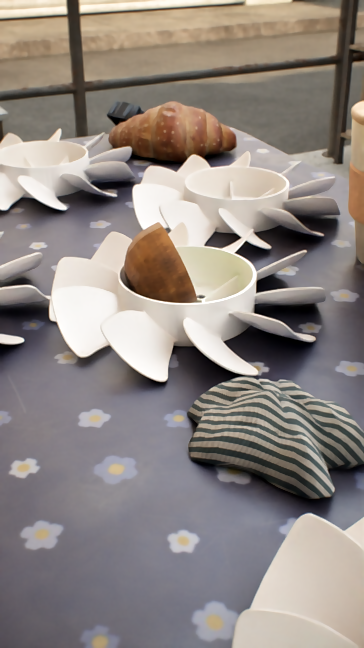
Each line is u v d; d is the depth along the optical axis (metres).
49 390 0.414
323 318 0.485
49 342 0.460
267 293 0.467
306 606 0.274
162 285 0.454
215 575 0.299
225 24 6.320
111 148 0.831
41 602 0.288
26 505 0.335
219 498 0.338
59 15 6.917
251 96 4.504
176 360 0.441
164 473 0.353
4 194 0.674
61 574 0.300
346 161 3.337
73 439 0.376
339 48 3.186
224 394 0.373
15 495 0.340
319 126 3.879
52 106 4.307
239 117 4.055
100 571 0.301
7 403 0.404
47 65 5.434
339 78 3.240
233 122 3.962
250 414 0.350
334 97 3.286
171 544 0.314
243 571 0.301
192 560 0.306
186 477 0.350
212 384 0.419
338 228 0.620
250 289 0.461
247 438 0.344
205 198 0.607
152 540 0.316
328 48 6.014
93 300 0.463
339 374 0.427
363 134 0.502
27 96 2.662
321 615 0.271
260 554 0.308
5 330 0.474
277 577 0.281
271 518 0.327
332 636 0.245
